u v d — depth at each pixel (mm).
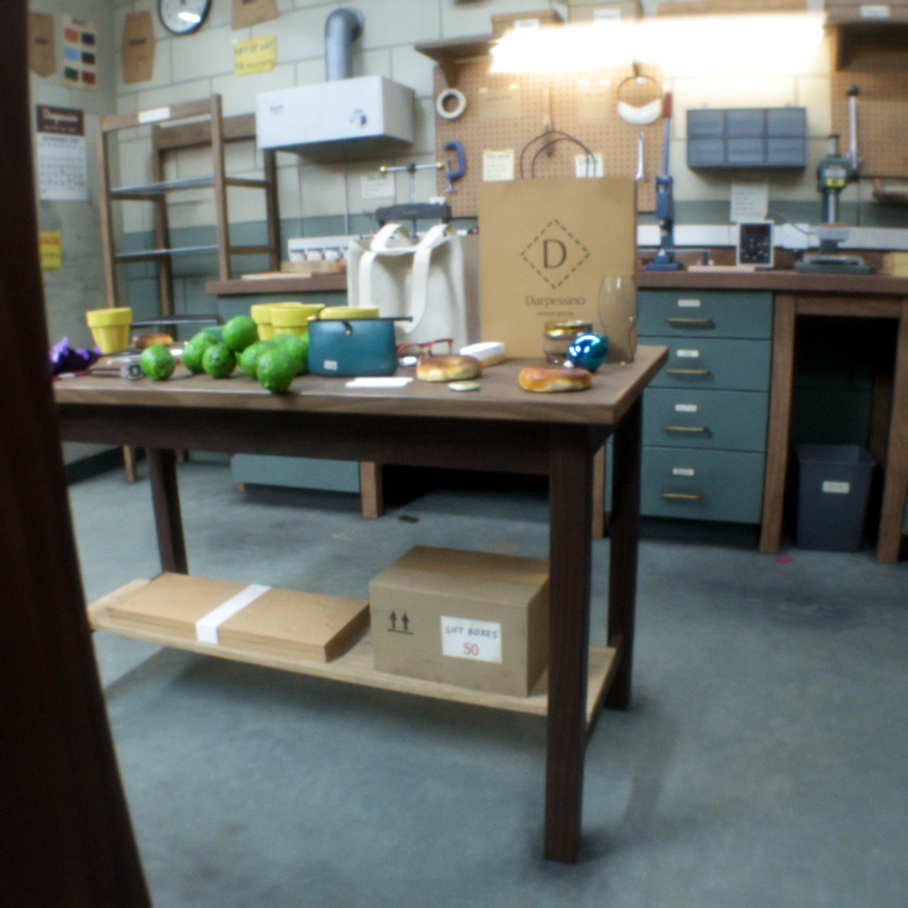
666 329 2520
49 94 3313
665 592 2321
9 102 263
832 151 2354
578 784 1233
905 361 2282
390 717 1735
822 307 2345
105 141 3321
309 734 1675
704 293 2450
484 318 1472
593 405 1028
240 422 1301
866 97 2586
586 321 1383
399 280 1563
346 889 1230
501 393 1105
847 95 2377
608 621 1690
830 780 1427
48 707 303
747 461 2528
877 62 2539
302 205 3499
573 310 1421
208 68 3497
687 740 1599
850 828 1288
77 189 3550
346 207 3416
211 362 1315
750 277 2356
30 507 292
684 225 2961
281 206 3538
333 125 3041
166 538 2076
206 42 3468
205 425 1328
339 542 2827
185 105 3121
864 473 2457
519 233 1415
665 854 1278
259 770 1550
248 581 2502
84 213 3613
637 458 1584
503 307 1457
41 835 298
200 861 1290
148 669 1954
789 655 1914
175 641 1671
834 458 2712
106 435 1415
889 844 1233
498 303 1457
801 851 1249
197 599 1775
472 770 1540
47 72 3277
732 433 2524
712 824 1341
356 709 1770
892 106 2561
